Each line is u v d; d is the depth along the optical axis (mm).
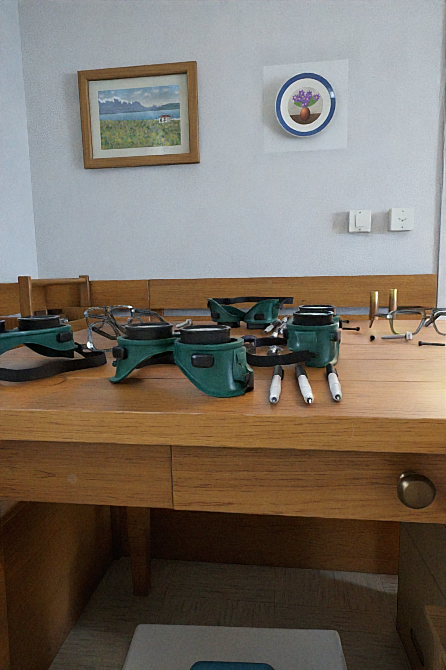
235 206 1657
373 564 1305
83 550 1188
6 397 475
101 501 498
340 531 1305
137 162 1658
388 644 1060
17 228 1659
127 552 1407
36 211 1761
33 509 952
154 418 415
